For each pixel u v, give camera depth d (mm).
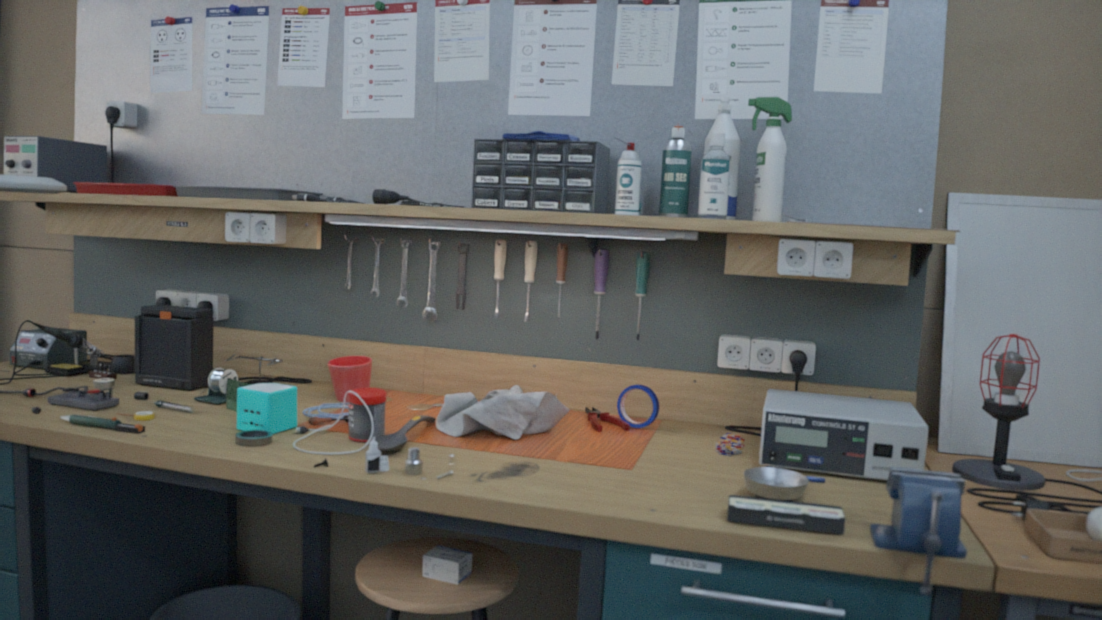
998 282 1750
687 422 1904
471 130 2016
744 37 1824
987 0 1763
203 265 2260
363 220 1868
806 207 1818
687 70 1864
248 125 2186
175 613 1927
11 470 1607
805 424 1502
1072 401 1670
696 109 1866
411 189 2072
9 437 1562
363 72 2082
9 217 2562
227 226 1950
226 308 2239
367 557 1628
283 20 2133
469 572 1571
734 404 1878
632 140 1911
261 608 2033
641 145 1907
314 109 2128
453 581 1528
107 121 2233
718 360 1851
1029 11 1742
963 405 1723
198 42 2210
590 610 1293
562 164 1779
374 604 2304
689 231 1672
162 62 2246
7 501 1618
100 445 1498
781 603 1169
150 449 1466
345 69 2095
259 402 1590
